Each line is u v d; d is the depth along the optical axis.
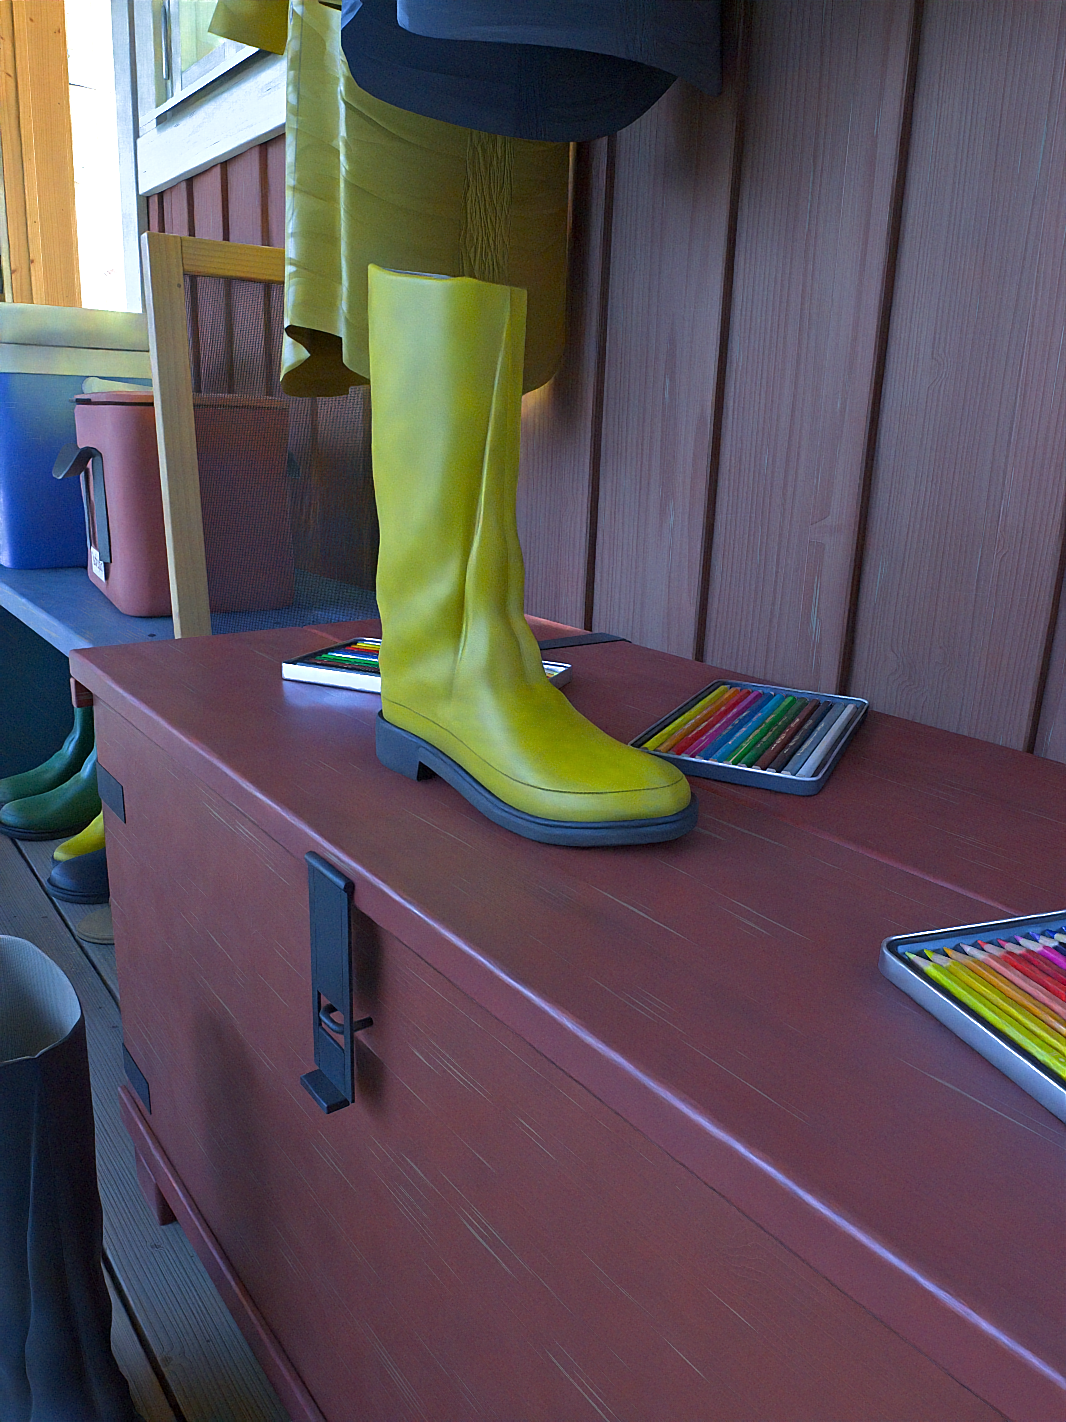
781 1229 0.258
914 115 0.656
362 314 0.784
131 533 1.037
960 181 0.638
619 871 0.429
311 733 0.599
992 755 0.604
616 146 0.871
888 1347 0.251
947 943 0.362
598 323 0.905
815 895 0.413
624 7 0.646
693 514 0.845
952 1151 0.266
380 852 0.439
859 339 0.699
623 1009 0.327
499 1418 0.422
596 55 0.769
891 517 0.713
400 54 0.676
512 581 0.493
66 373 1.311
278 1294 0.635
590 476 0.942
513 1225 0.389
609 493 0.940
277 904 0.538
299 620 0.998
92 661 0.749
